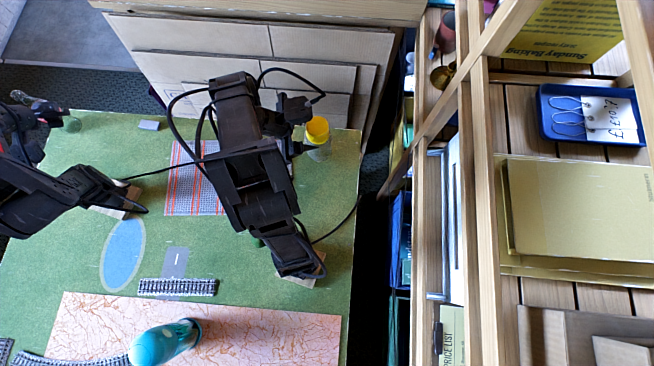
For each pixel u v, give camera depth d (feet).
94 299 2.501
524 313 1.500
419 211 2.605
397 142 4.825
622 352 1.099
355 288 4.761
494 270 1.382
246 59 3.463
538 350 1.377
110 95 5.729
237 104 1.607
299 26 3.108
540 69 1.963
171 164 2.826
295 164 2.831
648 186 1.621
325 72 3.541
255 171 1.378
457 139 2.550
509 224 1.618
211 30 3.217
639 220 1.570
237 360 2.374
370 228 5.020
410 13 3.076
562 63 1.975
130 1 3.215
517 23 1.491
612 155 1.797
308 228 2.666
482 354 1.508
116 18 3.176
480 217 1.538
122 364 2.356
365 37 3.141
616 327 1.238
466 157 1.797
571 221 1.566
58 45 6.035
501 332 1.311
